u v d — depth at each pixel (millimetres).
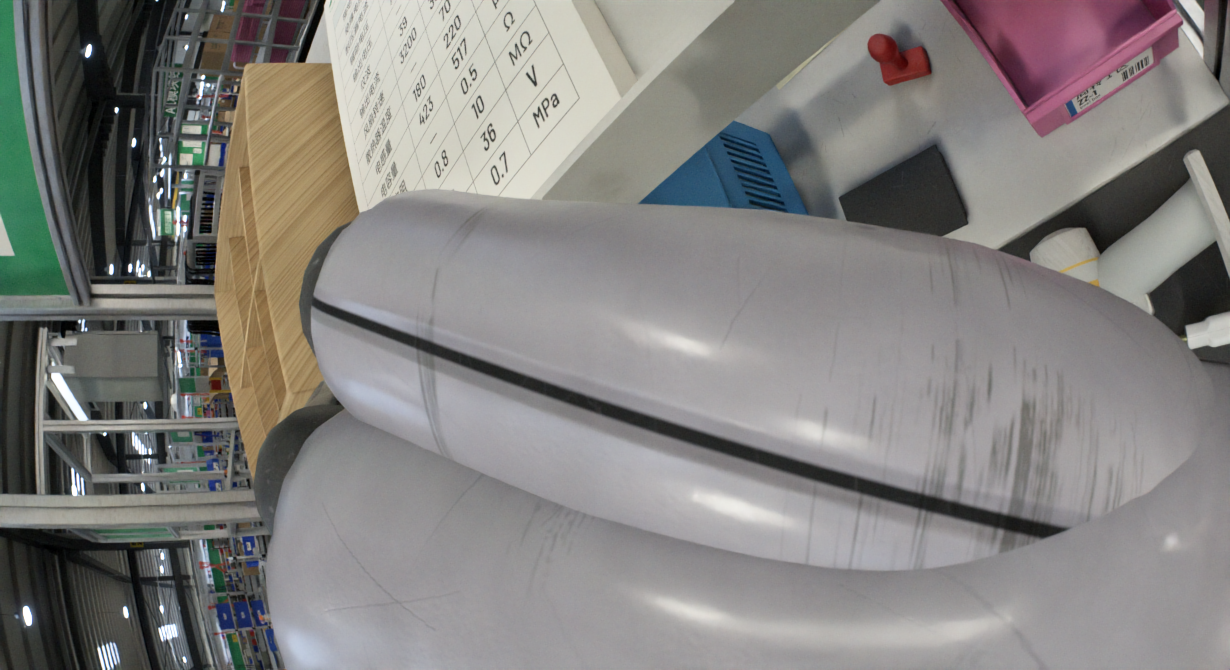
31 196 385
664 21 172
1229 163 245
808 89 532
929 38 432
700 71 151
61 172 396
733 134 512
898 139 465
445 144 251
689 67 149
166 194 6289
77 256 503
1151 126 293
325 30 411
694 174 476
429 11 252
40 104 299
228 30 7166
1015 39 365
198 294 715
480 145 231
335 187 356
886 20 461
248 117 330
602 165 182
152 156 4012
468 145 237
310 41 2115
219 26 7073
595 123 183
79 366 1521
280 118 346
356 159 335
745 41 143
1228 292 254
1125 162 314
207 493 626
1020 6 356
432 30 251
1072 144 347
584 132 187
